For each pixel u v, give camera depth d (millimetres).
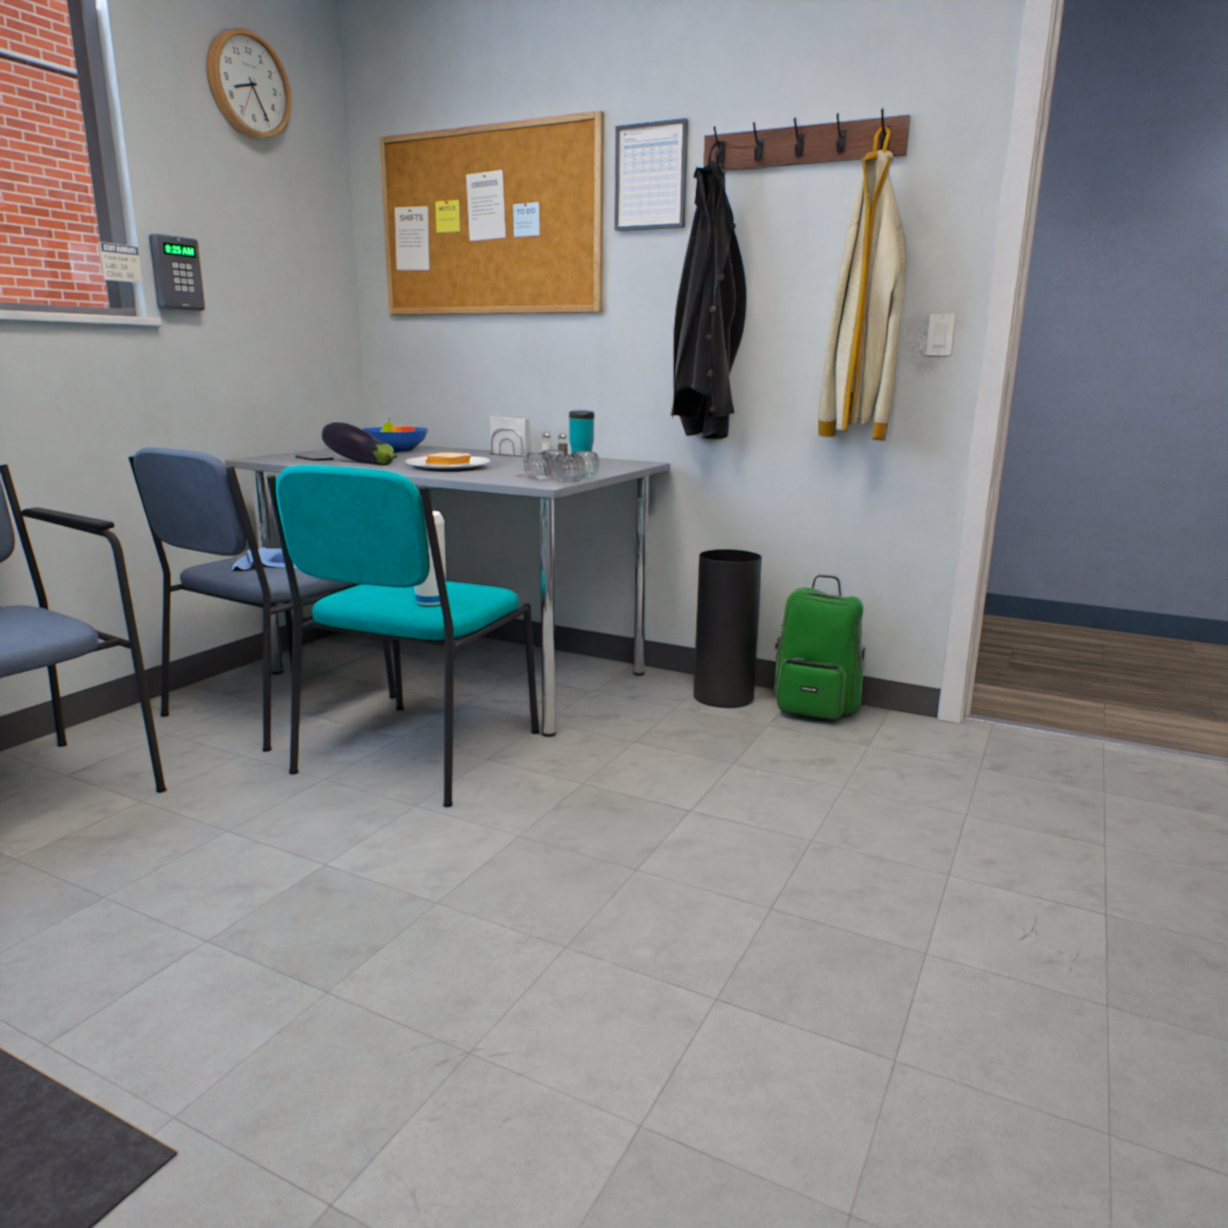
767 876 1946
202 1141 1273
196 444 2915
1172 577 3631
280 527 2210
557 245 3003
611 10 2749
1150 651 3512
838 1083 1391
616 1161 1250
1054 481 3740
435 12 3015
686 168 2759
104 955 1662
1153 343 3467
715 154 2650
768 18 2555
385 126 3210
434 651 3393
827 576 2762
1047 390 3670
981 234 2445
